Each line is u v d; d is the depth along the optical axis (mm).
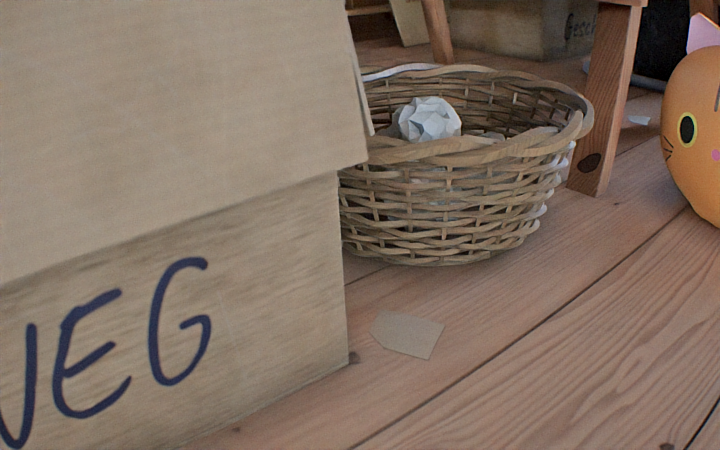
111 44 209
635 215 559
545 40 1292
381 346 396
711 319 389
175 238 271
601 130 589
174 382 294
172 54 226
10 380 232
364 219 469
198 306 291
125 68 214
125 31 212
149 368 282
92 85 207
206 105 238
